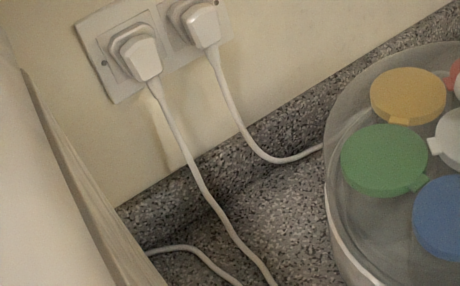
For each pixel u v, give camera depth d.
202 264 0.445
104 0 0.338
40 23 0.321
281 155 0.501
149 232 0.462
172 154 0.448
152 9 0.354
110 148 0.409
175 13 0.351
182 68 0.405
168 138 0.436
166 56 0.380
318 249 0.423
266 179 0.500
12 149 0.121
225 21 0.392
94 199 0.202
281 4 0.421
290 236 0.442
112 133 0.402
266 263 0.428
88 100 0.374
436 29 0.533
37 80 0.342
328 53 0.483
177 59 0.388
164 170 0.453
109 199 0.437
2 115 0.135
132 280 0.146
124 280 0.132
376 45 0.515
